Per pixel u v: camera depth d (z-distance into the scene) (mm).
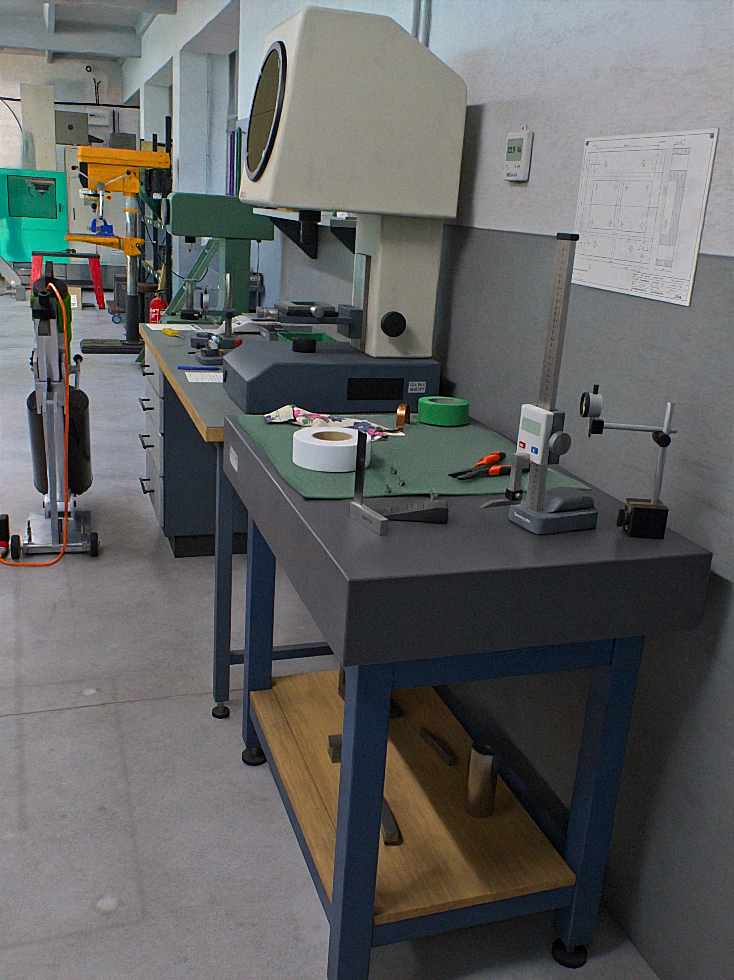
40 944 1762
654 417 1728
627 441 1812
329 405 2426
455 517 1578
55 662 2792
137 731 2469
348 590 1295
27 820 2099
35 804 2154
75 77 12693
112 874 1953
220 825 2126
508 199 2242
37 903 1861
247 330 3777
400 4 2866
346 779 1506
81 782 2244
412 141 2270
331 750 2020
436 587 1340
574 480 1841
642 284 1743
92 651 2872
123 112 13020
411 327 2509
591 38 1880
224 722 2539
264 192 2249
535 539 1499
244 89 5117
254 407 2361
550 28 2030
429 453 1968
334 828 1812
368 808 1511
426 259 2464
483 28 2336
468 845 1788
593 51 1875
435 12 2615
